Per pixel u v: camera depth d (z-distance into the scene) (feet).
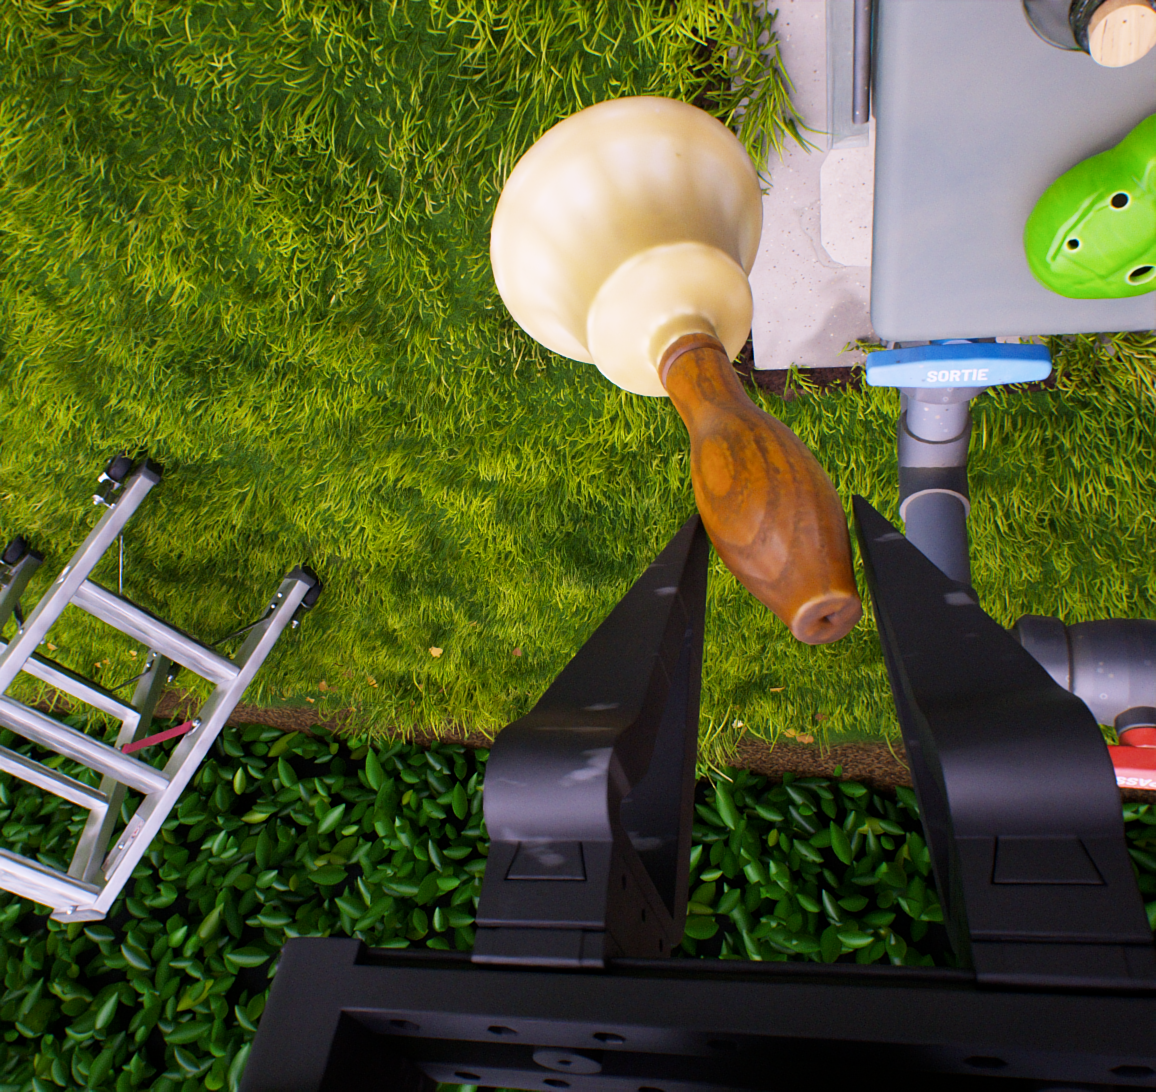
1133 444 4.402
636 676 0.509
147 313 5.213
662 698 0.523
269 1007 0.442
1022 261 1.303
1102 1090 0.359
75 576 5.833
